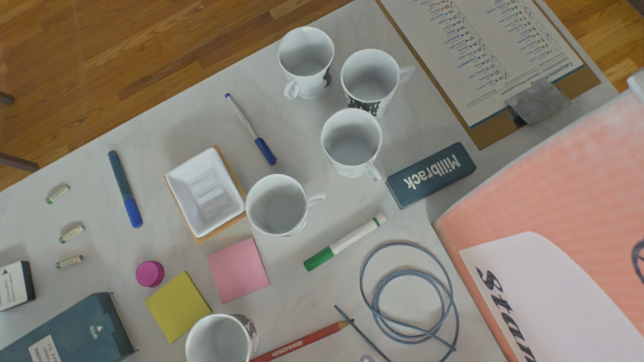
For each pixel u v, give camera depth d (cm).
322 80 59.3
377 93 63.5
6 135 174.4
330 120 54.9
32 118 175.1
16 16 189.4
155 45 177.4
